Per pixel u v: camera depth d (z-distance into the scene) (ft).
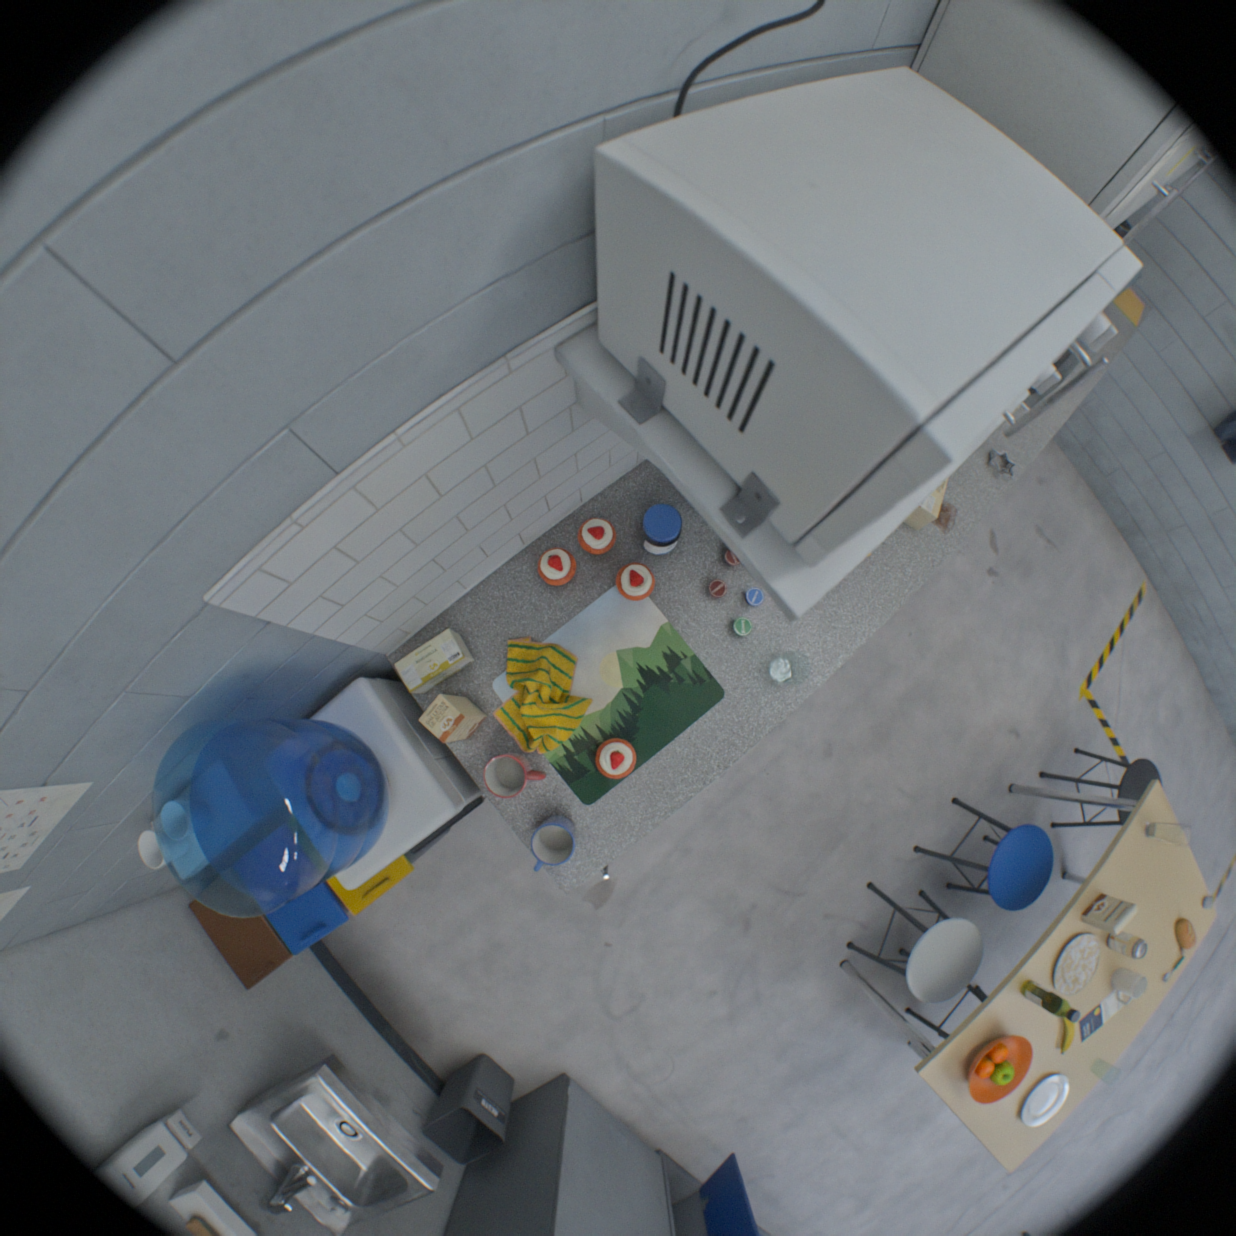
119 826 2.332
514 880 5.881
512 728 3.271
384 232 1.042
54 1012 2.120
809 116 1.078
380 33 0.605
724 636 3.446
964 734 6.234
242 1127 2.722
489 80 0.828
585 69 0.919
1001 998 3.381
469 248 1.264
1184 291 3.778
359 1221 2.628
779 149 1.036
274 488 1.523
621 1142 4.673
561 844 3.181
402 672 3.132
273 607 1.994
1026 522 6.807
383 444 1.726
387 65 0.674
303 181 0.791
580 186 1.286
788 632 3.456
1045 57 0.964
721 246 0.989
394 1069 4.836
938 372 0.910
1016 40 0.990
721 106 1.072
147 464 1.058
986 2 0.949
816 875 5.916
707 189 0.992
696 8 0.864
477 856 5.924
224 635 1.919
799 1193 4.952
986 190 1.052
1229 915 5.550
